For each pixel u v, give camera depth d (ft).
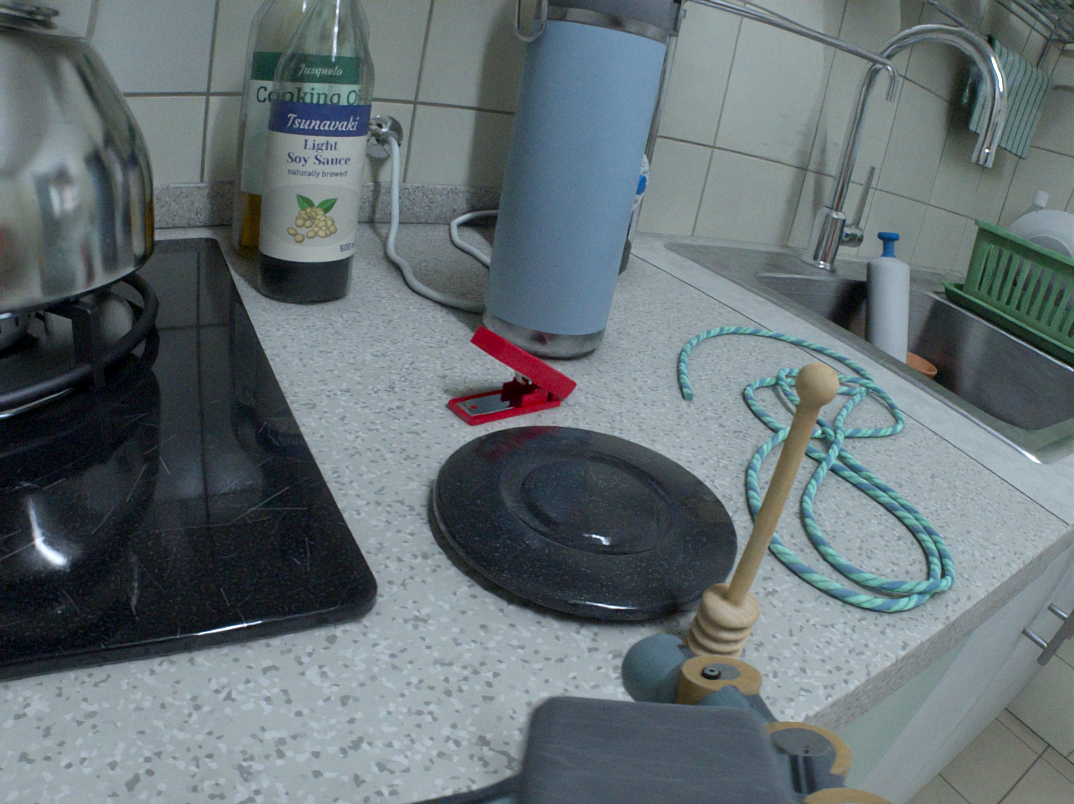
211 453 0.892
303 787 0.533
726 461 1.188
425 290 1.622
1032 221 2.841
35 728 0.504
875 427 1.454
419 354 1.348
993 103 2.060
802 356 1.777
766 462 1.212
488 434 1.049
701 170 2.780
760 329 1.846
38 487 0.746
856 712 0.829
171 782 0.501
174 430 0.921
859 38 2.829
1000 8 3.237
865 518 1.099
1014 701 4.492
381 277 1.713
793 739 0.313
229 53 1.712
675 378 1.471
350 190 1.405
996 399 2.860
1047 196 3.845
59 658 0.552
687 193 2.805
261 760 0.546
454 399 1.183
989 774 3.965
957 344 3.024
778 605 0.867
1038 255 2.763
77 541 0.686
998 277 2.979
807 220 3.259
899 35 2.321
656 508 0.940
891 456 1.336
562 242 1.297
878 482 1.189
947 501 1.207
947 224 3.981
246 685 0.615
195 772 0.516
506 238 1.348
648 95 1.212
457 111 2.162
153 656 0.610
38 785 0.462
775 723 0.335
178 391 1.015
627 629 0.789
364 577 0.750
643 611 0.772
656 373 1.475
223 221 1.922
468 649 0.721
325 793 0.533
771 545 0.969
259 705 0.599
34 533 0.677
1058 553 1.306
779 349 1.787
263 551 0.751
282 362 1.219
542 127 1.218
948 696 1.800
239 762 0.538
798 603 0.876
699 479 1.044
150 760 0.513
